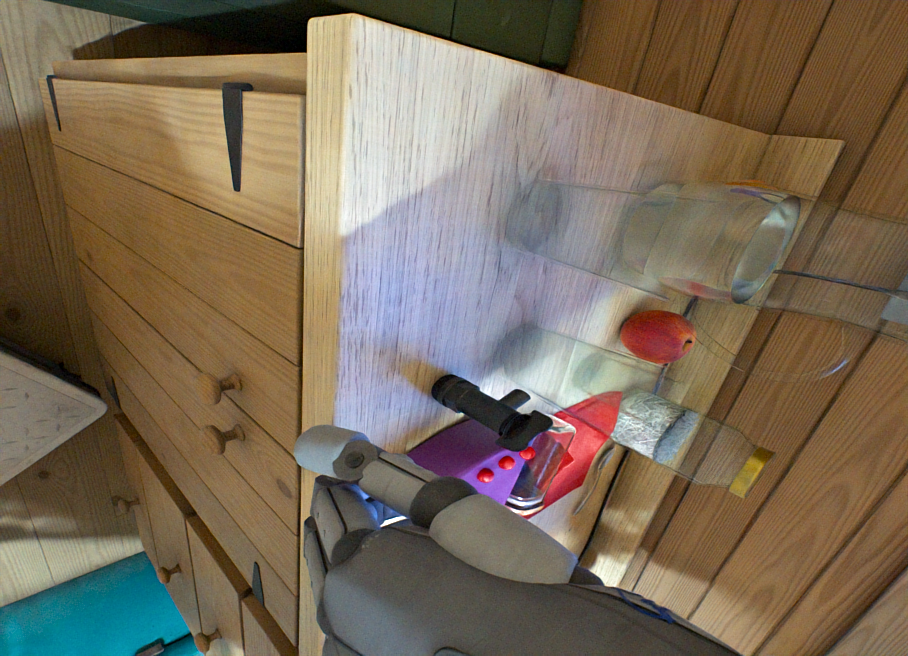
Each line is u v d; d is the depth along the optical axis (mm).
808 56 545
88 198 657
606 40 685
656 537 831
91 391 894
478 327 371
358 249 266
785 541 688
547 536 116
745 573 739
